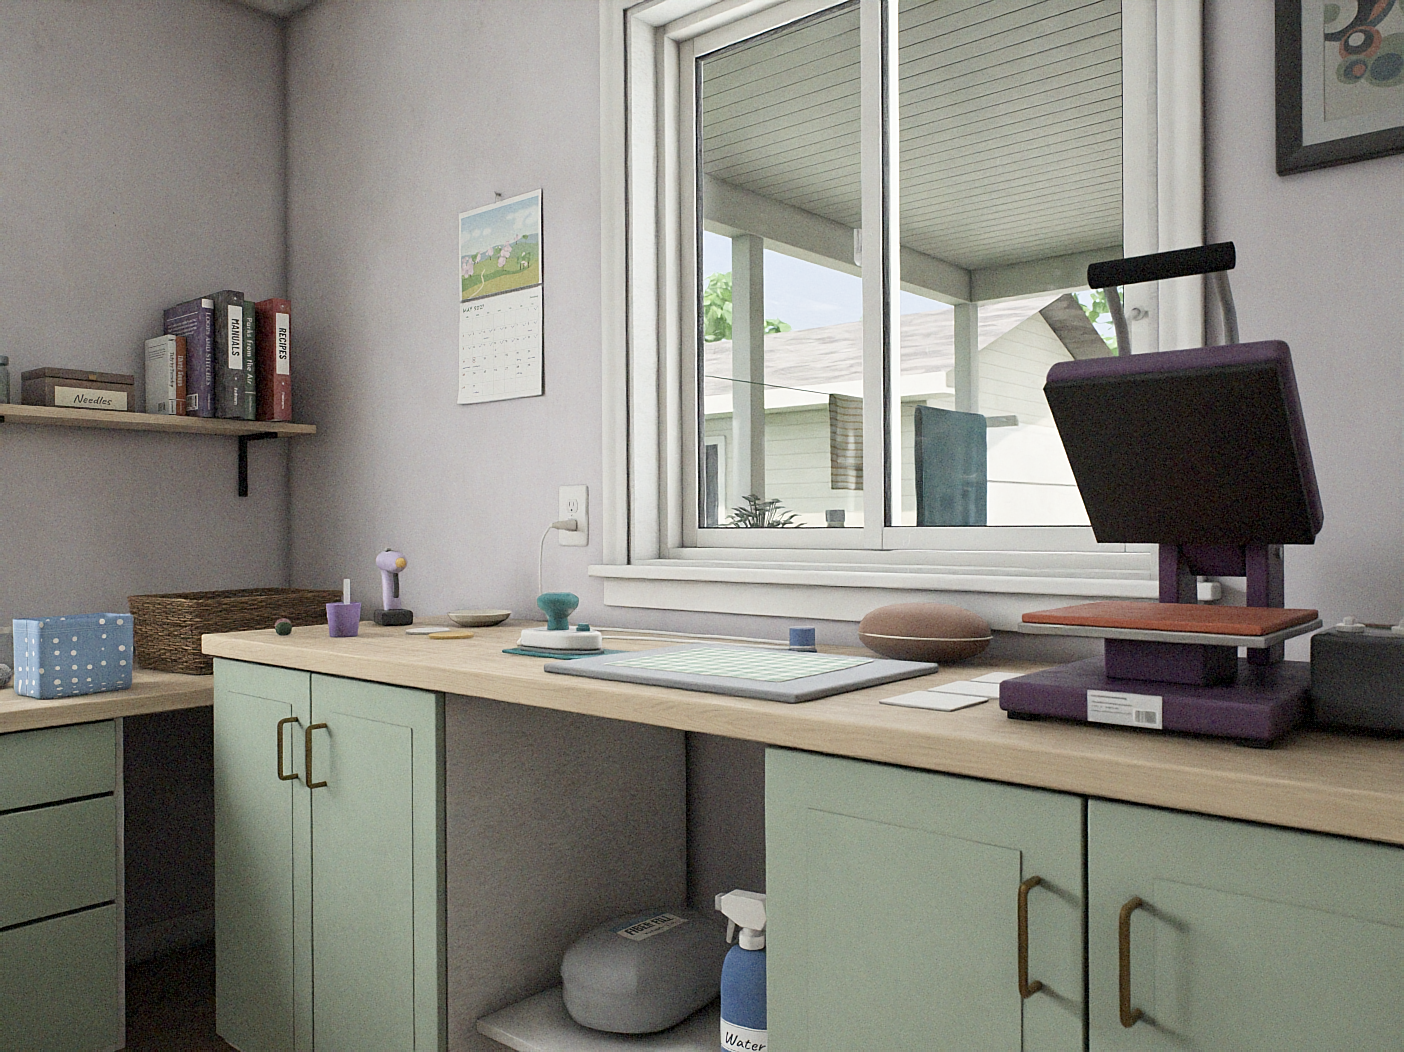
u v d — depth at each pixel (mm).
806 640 1638
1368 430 1319
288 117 2967
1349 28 1319
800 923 1173
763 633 1919
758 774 1928
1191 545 1266
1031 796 1003
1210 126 1434
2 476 2459
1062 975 985
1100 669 1204
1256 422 1081
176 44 2756
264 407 2690
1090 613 1131
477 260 2428
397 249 2637
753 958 1433
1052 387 1174
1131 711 1040
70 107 2569
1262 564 1222
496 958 1678
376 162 2693
